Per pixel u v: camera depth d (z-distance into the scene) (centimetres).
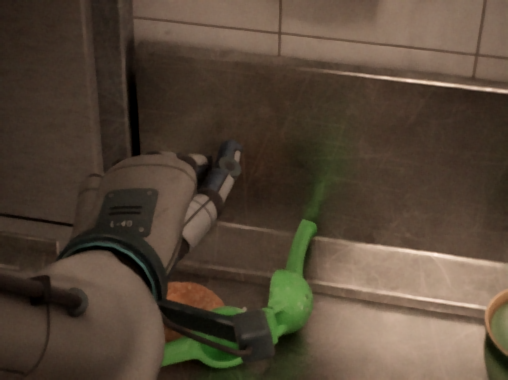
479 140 98.0
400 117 98.5
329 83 98.2
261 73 99.2
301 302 91.9
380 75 96.8
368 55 101.2
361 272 103.5
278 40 102.6
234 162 66.7
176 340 89.3
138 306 49.3
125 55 100.0
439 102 96.7
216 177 65.1
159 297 55.1
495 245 104.1
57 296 42.0
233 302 99.1
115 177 62.1
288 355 92.9
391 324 96.8
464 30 97.5
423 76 96.8
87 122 102.1
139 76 102.5
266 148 103.8
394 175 102.2
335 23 100.1
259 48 103.4
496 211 101.9
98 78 101.6
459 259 105.7
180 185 61.4
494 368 85.3
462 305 97.5
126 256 54.3
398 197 103.5
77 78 99.5
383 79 96.7
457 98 96.1
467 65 99.4
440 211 103.3
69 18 96.0
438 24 97.8
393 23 98.7
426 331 96.1
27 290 40.2
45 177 107.1
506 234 103.1
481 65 99.1
